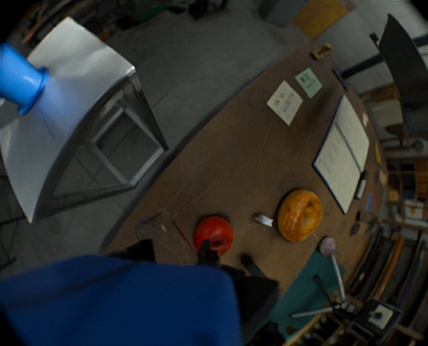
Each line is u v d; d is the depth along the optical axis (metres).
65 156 0.181
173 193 0.248
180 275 0.053
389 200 2.160
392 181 1.902
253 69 1.209
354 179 0.377
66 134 0.160
